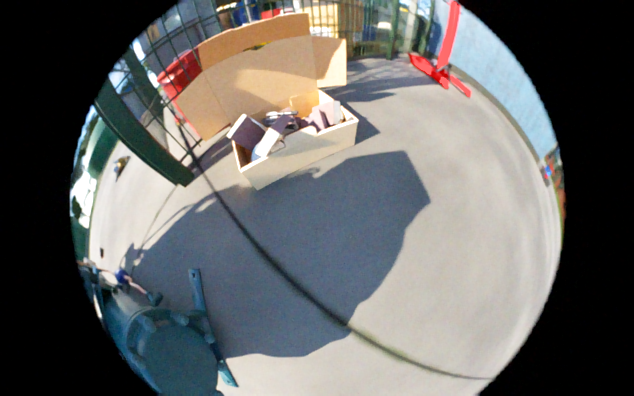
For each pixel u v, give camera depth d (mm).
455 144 422
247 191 390
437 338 206
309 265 314
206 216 372
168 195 419
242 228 353
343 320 264
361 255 314
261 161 307
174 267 316
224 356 219
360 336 245
